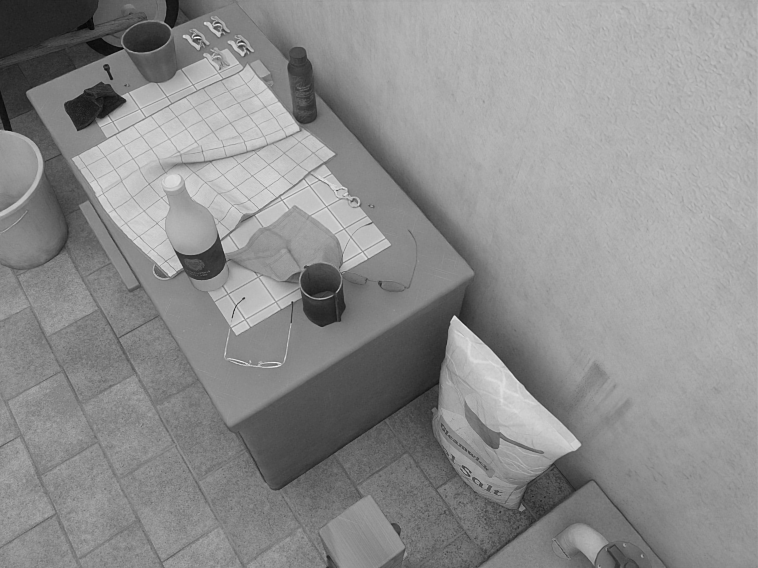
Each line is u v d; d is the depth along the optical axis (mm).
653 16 770
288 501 1638
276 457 1451
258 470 1510
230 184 1408
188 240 1133
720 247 861
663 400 1140
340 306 1226
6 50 1796
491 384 1263
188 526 1605
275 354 1226
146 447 1696
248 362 1219
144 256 1326
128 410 1742
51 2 1754
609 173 967
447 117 1268
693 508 1234
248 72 1552
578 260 1143
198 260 1184
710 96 760
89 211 1396
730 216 822
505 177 1204
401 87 1360
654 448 1243
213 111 1506
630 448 1318
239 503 1631
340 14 1424
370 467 1674
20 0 1698
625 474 1391
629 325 1114
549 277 1250
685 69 769
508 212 1256
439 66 1202
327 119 1500
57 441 1703
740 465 1053
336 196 1390
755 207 784
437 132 1329
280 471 1538
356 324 1256
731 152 774
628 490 1416
